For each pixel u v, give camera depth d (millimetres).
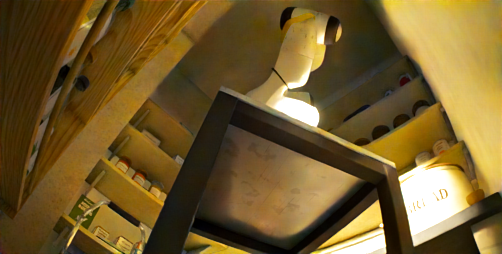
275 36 2154
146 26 485
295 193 600
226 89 486
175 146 1815
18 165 298
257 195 626
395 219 400
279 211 649
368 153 507
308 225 666
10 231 512
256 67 2346
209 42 2285
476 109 404
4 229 503
